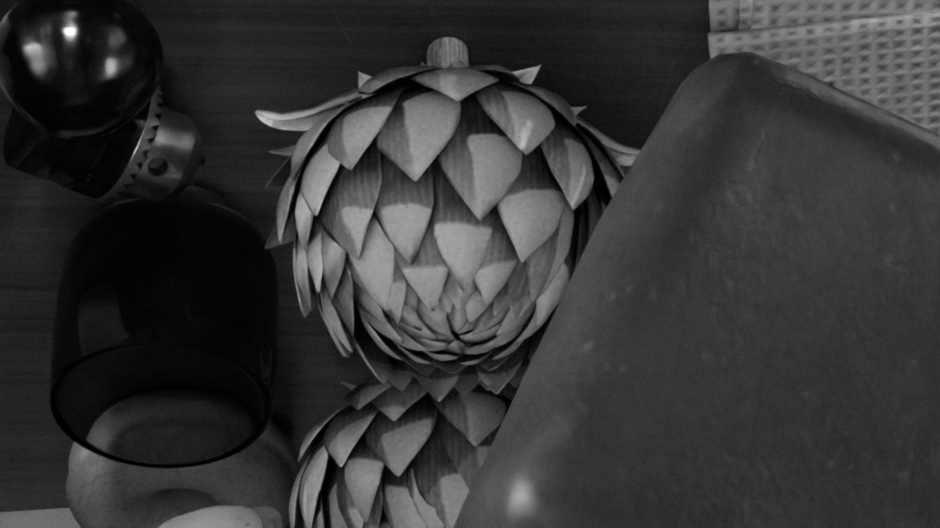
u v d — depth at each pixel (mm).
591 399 95
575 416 95
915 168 100
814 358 97
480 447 874
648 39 842
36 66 722
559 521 94
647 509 94
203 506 1010
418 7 826
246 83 853
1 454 1024
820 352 97
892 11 821
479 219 734
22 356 972
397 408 879
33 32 723
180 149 833
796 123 100
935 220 99
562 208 753
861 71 840
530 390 100
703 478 95
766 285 97
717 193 98
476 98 766
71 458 997
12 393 991
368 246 746
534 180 748
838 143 100
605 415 95
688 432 95
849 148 100
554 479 94
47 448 1022
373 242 745
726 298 97
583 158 764
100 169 819
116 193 828
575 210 774
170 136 832
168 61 843
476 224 739
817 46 829
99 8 726
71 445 1021
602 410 95
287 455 998
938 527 96
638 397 96
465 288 735
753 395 96
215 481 974
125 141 817
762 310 97
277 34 834
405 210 739
